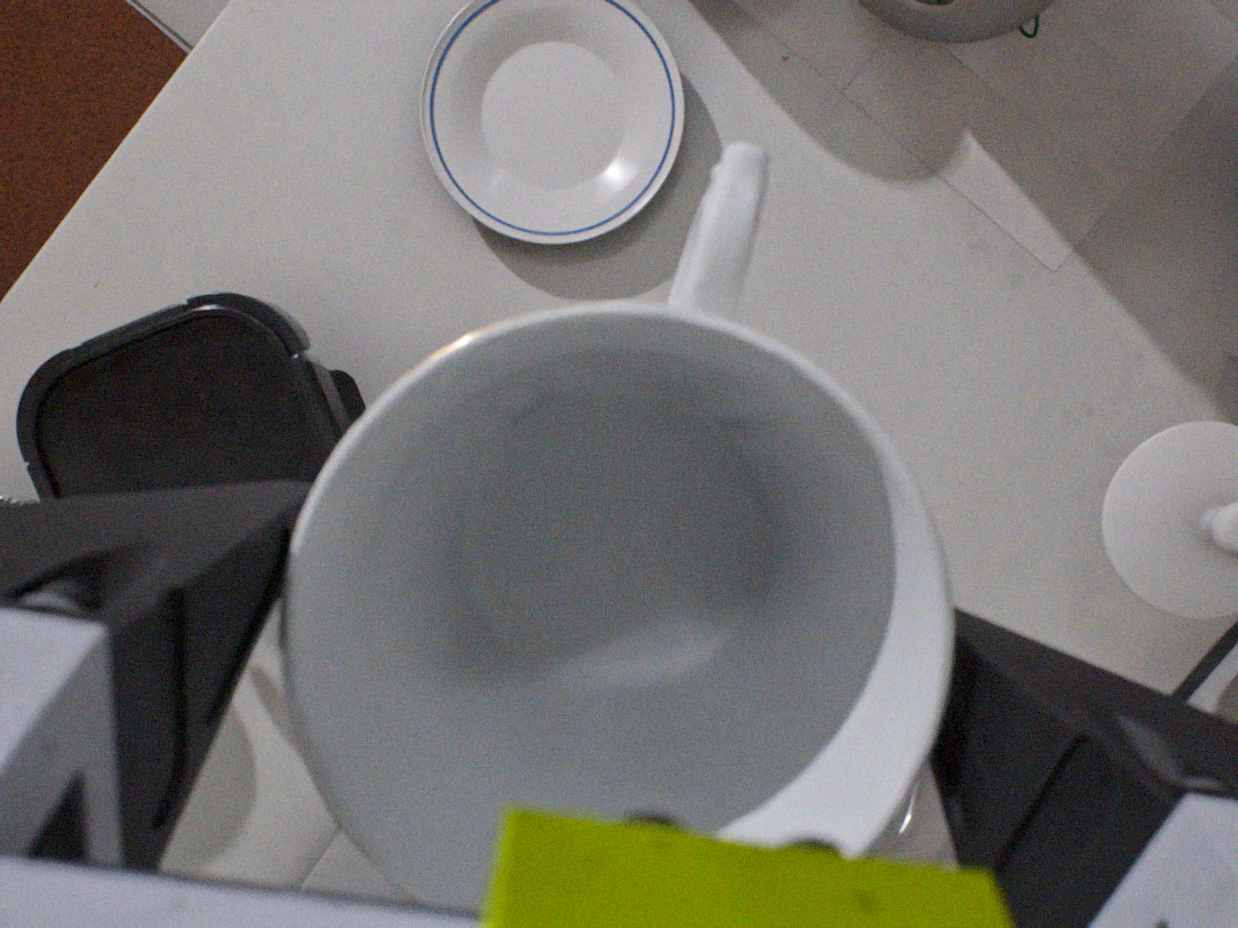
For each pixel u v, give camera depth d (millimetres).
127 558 92
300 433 351
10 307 429
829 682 145
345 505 119
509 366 124
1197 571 360
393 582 147
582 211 414
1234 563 359
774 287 426
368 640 135
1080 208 423
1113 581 436
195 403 350
